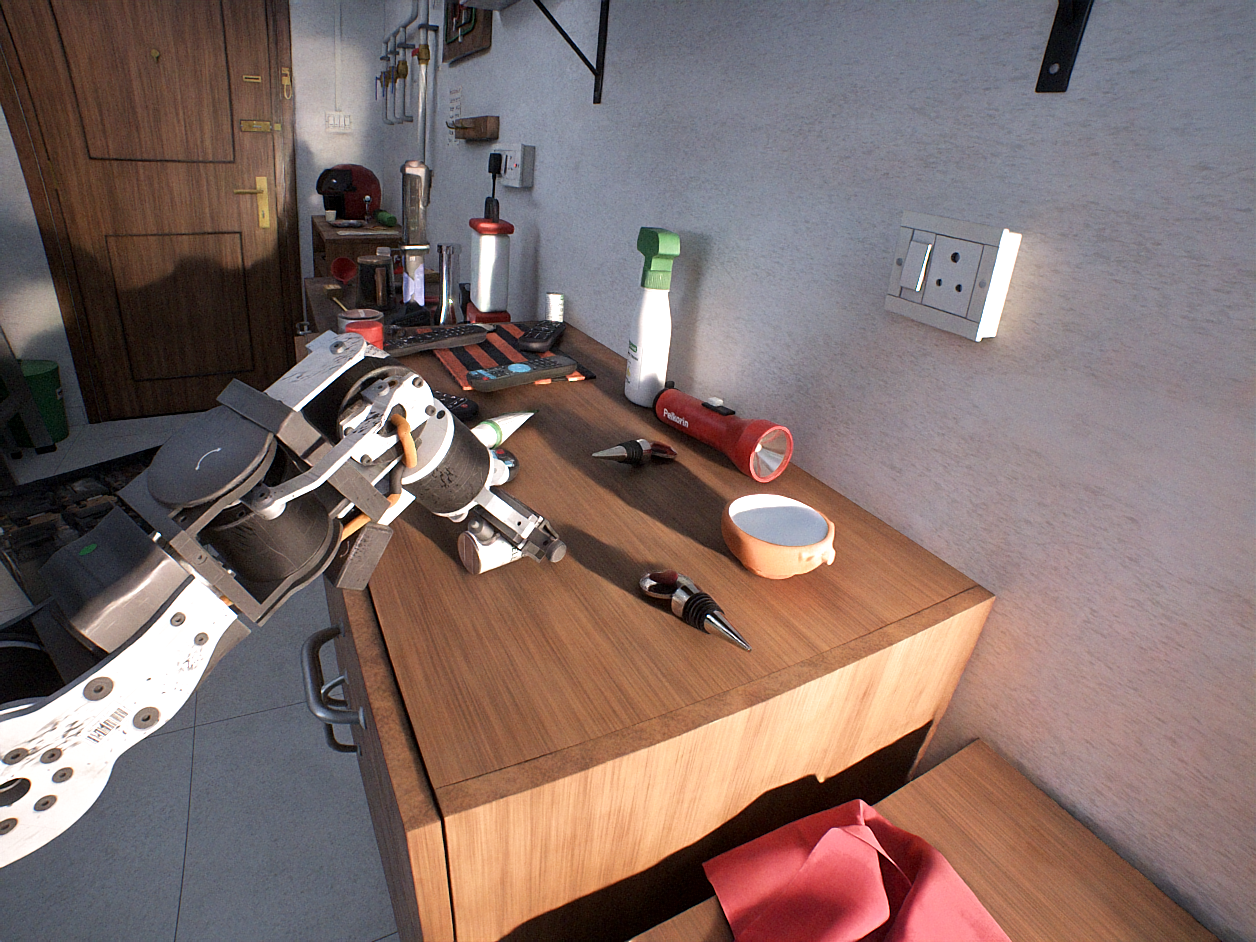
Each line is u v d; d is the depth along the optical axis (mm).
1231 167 333
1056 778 463
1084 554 433
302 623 1648
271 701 1392
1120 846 424
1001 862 403
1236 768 362
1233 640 357
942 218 474
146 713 236
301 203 2687
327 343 321
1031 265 444
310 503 305
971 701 530
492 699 364
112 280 2441
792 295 677
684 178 818
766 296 714
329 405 313
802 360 677
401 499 375
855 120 567
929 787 460
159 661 237
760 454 667
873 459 608
